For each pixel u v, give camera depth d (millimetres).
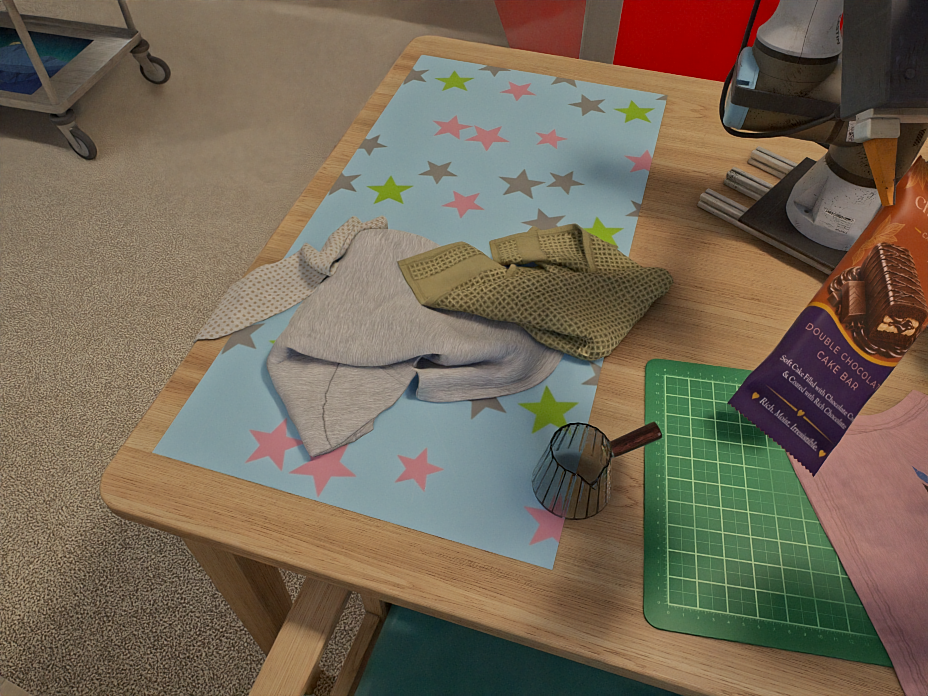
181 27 2839
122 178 2240
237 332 843
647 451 741
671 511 699
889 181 448
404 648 918
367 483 719
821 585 653
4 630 1373
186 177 2244
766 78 800
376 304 843
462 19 2889
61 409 1693
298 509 701
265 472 726
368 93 2547
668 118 1123
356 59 2692
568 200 996
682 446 745
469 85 1179
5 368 1769
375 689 888
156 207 2153
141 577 1439
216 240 2063
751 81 807
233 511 700
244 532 686
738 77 813
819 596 647
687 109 1139
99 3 2962
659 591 649
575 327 797
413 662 906
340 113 2468
